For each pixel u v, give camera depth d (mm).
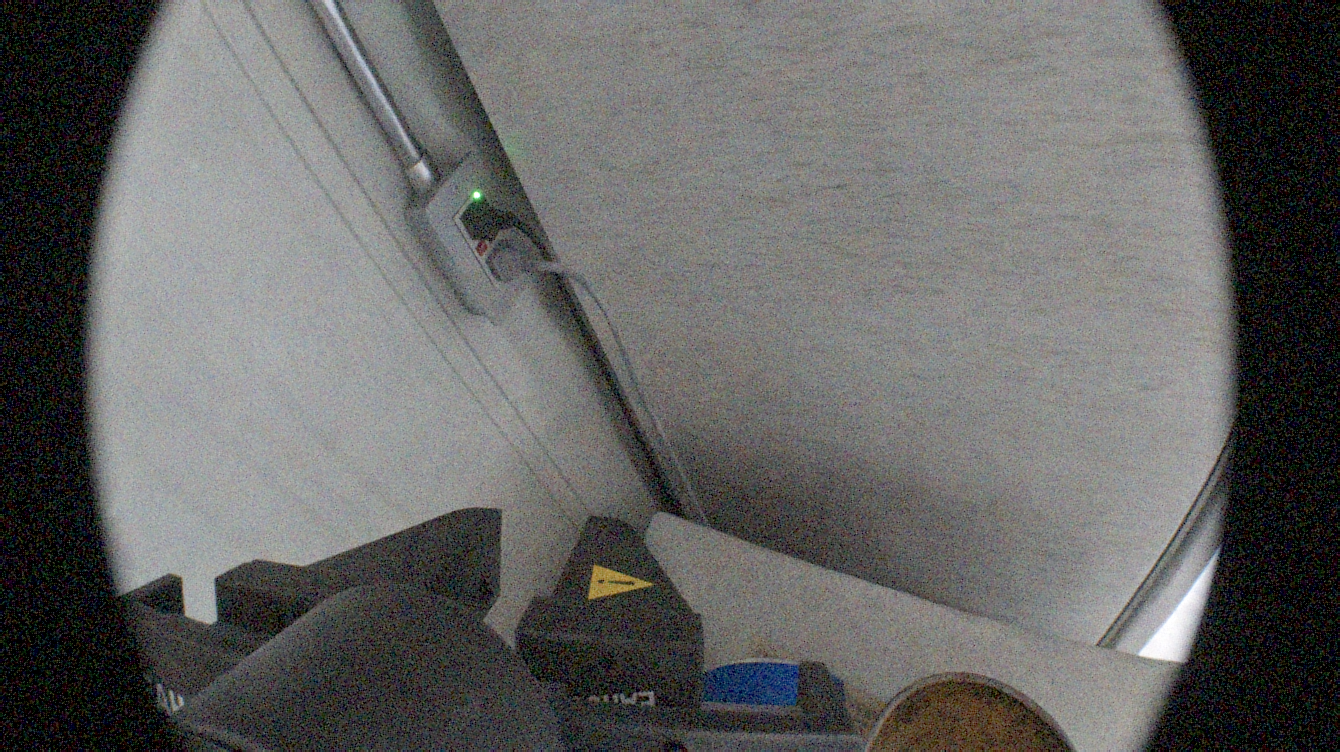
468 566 143
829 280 365
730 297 424
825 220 334
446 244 419
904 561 585
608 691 88
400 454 448
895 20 238
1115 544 400
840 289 366
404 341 442
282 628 89
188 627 82
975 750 329
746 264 392
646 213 404
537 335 584
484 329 518
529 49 348
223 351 319
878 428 449
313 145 358
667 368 540
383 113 385
